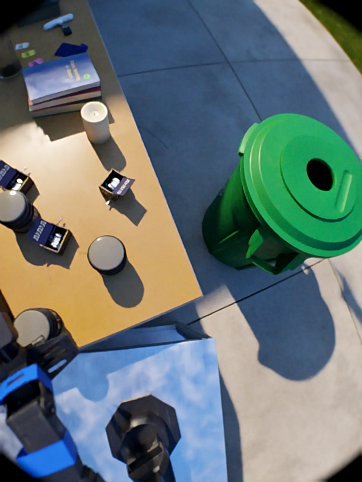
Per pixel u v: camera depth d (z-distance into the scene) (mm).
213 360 720
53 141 670
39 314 480
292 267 867
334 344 1498
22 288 568
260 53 2013
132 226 659
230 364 1343
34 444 226
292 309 1494
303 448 1301
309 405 1372
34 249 595
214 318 1386
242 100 1817
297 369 1411
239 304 1434
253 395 1325
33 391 280
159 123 1616
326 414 1378
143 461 499
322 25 2433
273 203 769
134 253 643
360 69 2354
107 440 611
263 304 1464
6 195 519
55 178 647
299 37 2229
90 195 656
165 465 478
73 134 687
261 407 1317
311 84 2051
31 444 225
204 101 1739
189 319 1357
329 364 1459
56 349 355
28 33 747
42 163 649
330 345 1491
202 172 1593
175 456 634
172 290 640
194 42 1881
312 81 2067
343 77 2209
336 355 1483
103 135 664
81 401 624
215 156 1642
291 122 871
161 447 509
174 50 1813
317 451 1310
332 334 1511
